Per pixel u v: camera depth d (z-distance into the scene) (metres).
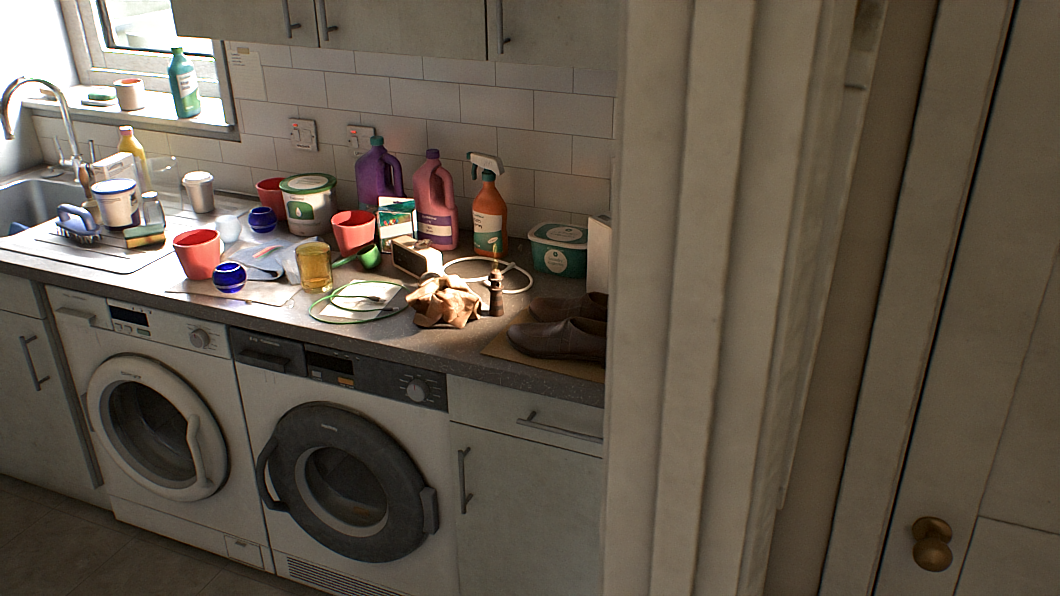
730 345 0.533
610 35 1.566
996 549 1.077
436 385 1.806
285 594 2.316
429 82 2.121
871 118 0.916
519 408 1.709
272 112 2.353
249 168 2.474
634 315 0.551
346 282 1.982
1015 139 0.871
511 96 2.049
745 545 0.603
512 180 2.148
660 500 0.594
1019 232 0.907
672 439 0.568
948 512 1.081
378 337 1.749
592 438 1.614
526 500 1.811
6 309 2.263
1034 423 0.993
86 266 2.072
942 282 0.960
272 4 1.823
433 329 1.777
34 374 2.273
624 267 0.539
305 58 2.234
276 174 2.444
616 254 0.544
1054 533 1.040
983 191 0.904
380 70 2.161
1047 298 0.928
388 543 2.028
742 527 0.590
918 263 0.947
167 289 1.955
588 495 1.736
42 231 2.284
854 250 0.985
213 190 2.555
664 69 0.475
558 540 1.825
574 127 2.020
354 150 2.285
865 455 1.074
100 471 2.488
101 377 2.197
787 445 0.645
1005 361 0.971
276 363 1.938
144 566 2.414
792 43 0.443
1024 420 0.996
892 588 1.163
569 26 1.589
